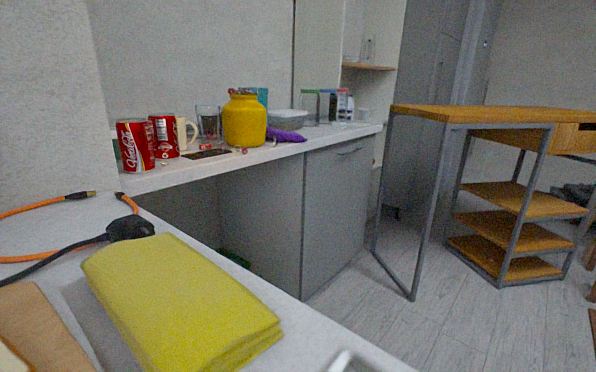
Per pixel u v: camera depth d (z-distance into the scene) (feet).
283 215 4.344
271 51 5.477
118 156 2.520
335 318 4.843
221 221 5.434
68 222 1.483
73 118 1.687
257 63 5.295
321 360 0.797
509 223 6.399
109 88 3.637
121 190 1.984
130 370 0.756
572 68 8.691
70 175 1.743
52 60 1.557
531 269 5.907
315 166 3.986
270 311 0.847
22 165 1.568
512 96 9.729
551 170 9.591
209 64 4.583
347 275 5.909
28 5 1.441
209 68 4.600
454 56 7.679
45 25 1.504
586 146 4.810
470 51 7.937
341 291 5.461
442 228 7.905
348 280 5.764
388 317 4.894
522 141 5.070
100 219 1.522
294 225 4.253
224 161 2.668
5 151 1.504
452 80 8.083
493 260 6.169
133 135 2.119
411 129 7.379
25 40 1.462
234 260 5.499
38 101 1.554
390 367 0.783
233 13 4.687
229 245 5.474
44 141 1.613
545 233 6.015
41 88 1.551
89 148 1.783
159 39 3.940
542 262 6.150
